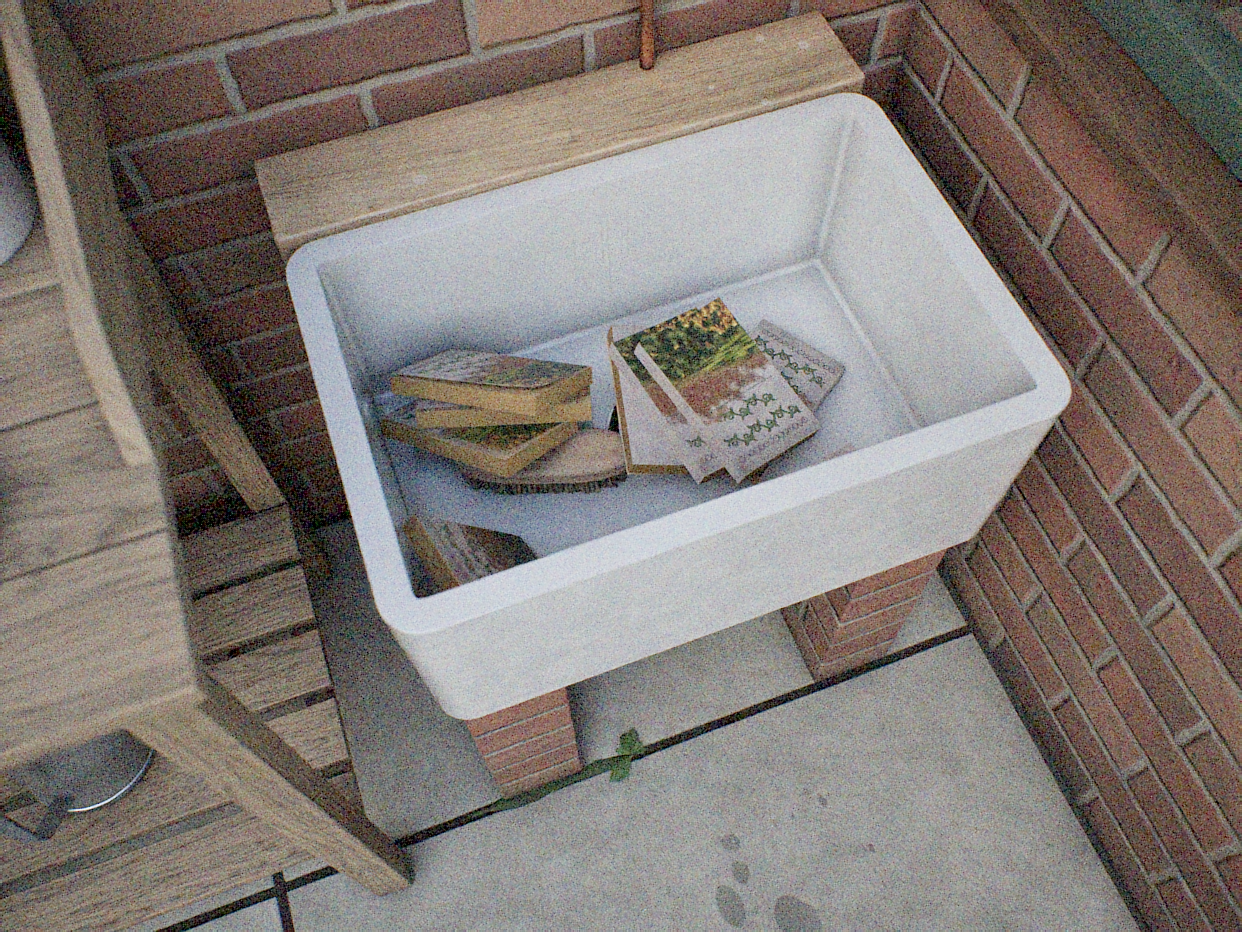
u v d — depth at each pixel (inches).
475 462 40.35
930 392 43.09
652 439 41.96
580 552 32.86
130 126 37.71
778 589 40.04
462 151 40.72
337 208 39.39
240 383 51.02
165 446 52.92
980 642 59.59
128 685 24.06
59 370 28.32
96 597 25.12
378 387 45.78
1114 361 40.88
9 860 45.71
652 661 59.42
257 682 49.41
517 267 42.67
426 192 39.72
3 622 24.84
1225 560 38.44
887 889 53.42
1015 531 52.35
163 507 26.31
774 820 55.13
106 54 35.22
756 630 60.23
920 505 37.80
